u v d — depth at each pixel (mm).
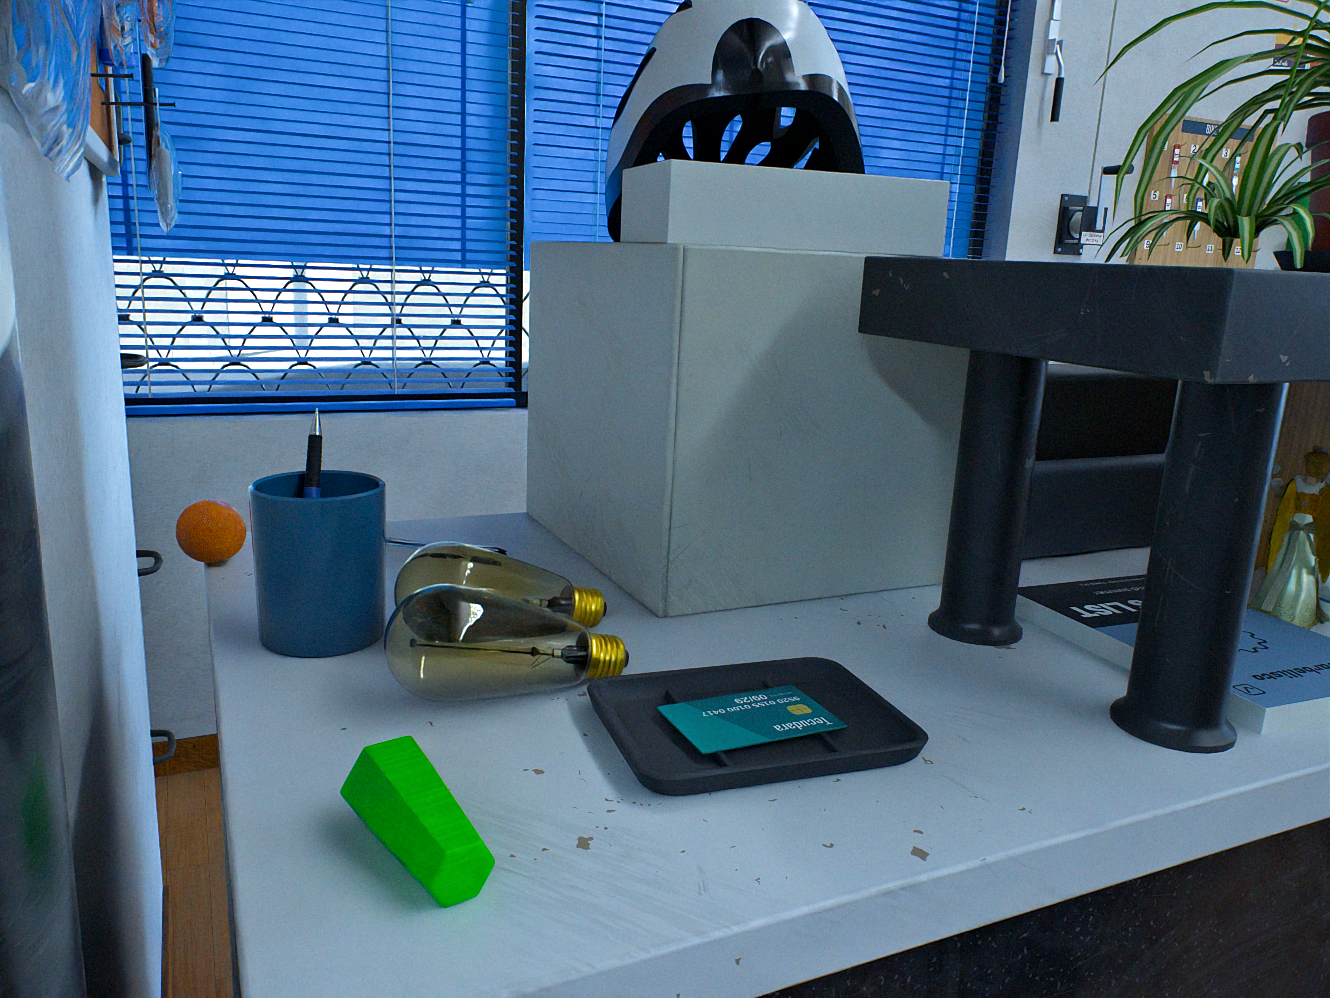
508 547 841
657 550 686
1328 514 711
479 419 2054
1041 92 2468
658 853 420
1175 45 2617
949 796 476
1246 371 444
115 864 820
